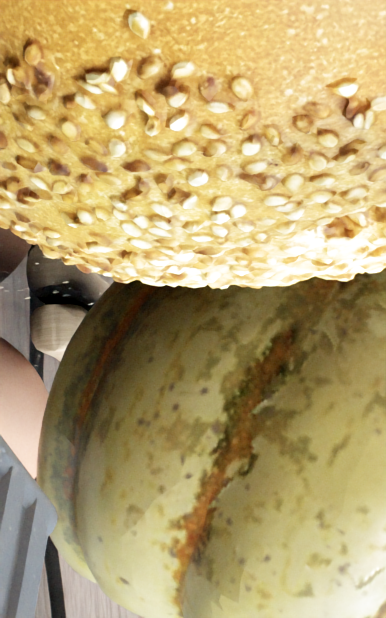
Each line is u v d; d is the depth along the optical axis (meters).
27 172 0.144
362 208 0.143
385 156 0.135
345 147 0.134
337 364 0.253
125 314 0.277
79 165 0.140
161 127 0.133
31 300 0.379
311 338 0.257
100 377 0.274
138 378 0.264
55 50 0.131
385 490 0.249
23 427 0.372
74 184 0.142
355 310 0.258
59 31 0.130
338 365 0.253
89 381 0.276
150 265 0.158
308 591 0.250
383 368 0.253
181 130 0.133
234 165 0.136
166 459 0.258
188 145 0.134
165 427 0.259
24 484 0.140
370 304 0.259
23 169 0.143
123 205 0.142
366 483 0.249
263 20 0.126
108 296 0.284
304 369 0.255
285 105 0.130
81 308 0.380
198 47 0.128
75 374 0.279
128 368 0.266
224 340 0.260
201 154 0.135
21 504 0.139
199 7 0.126
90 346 0.279
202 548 0.258
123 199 0.142
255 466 0.253
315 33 0.126
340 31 0.127
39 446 0.285
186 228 0.144
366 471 0.249
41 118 0.136
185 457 0.257
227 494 0.255
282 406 0.254
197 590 0.258
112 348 0.275
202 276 0.162
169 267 0.158
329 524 0.249
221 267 0.158
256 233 0.146
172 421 0.259
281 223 0.145
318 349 0.255
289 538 0.250
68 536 0.280
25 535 0.139
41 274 0.351
